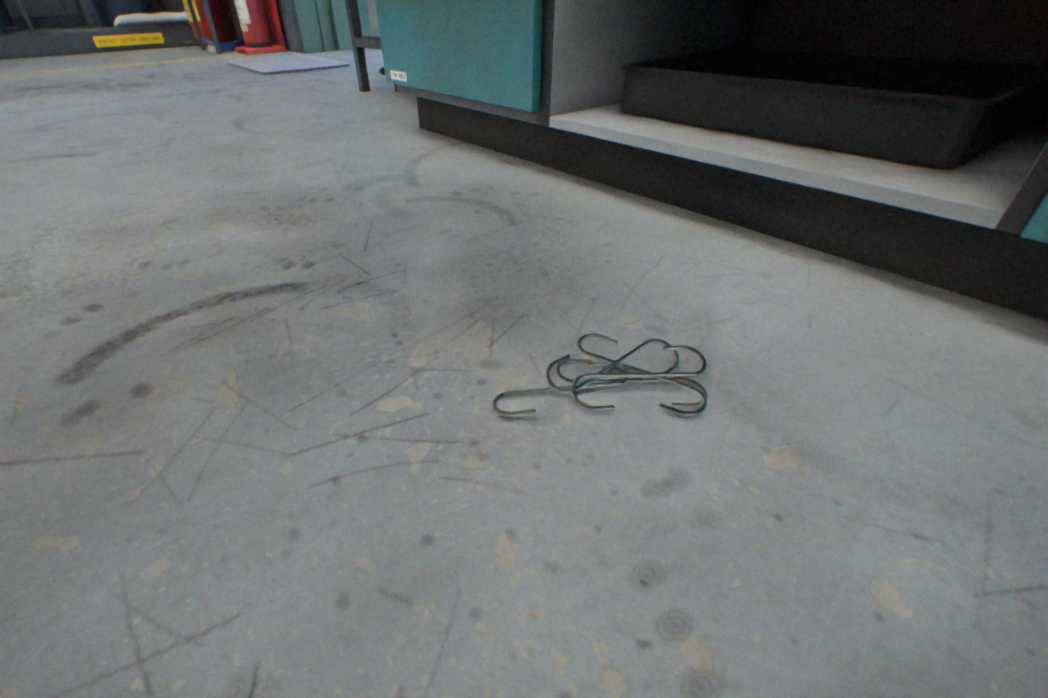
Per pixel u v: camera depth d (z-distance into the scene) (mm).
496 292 551
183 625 265
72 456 367
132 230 729
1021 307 488
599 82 851
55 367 458
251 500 330
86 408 410
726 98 681
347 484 339
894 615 260
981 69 710
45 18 3641
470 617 265
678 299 528
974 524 302
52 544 307
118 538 309
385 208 777
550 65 778
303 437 377
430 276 586
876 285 542
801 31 973
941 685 234
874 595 269
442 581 282
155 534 311
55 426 393
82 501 333
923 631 253
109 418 399
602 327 488
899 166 553
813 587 273
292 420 392
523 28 765
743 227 680
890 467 339
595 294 542
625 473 341
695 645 251
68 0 3667
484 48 850
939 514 309
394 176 913
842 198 573
